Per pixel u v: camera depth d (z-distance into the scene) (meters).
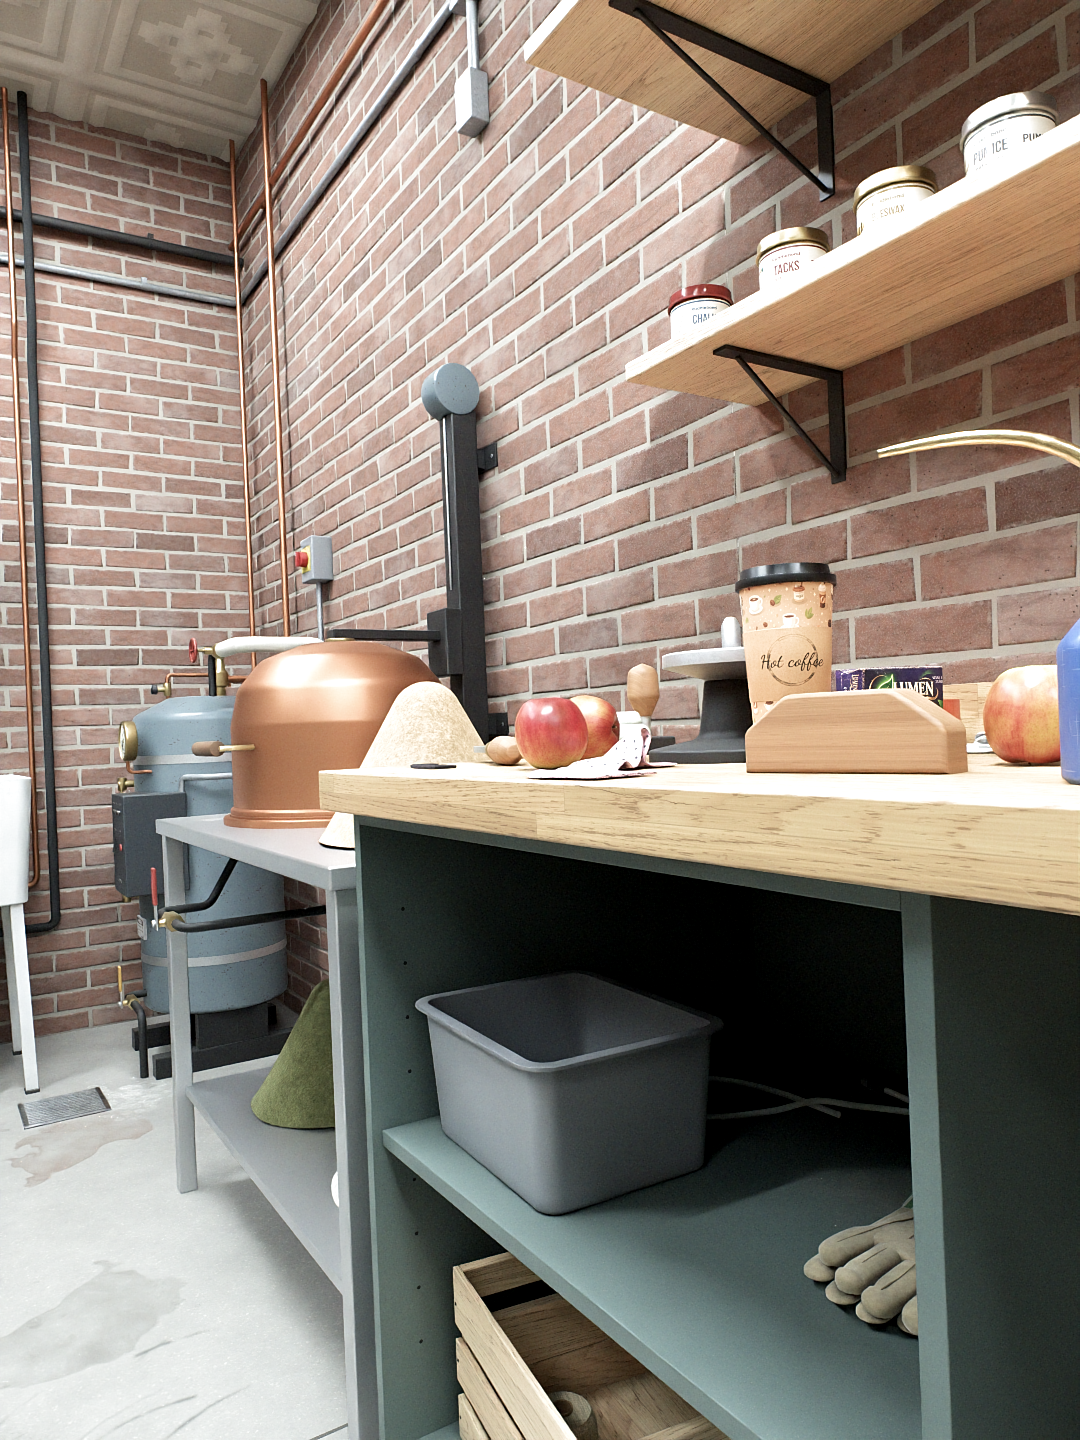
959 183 0.892
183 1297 1.667
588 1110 0.929
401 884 1.162
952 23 1.154
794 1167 1.004
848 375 1.299
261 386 3.419
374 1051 1.140
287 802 1.754
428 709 1.448
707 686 0.954
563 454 1.866
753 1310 0.764
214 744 1.755
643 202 1.643
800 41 1.221
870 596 1.280
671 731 1.627
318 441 2.972
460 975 1.201
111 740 3.331
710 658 0.904
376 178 2.542
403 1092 1.158
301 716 1.748
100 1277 1.741
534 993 1.210
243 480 3.586
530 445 1.964
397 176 2.439
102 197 3.348
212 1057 2.826
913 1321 0.703
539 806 0.727
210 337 3.533
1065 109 1.043
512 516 2.035
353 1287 1.215
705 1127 1.007
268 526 3.421
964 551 1.164
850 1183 0.965
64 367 3.278
